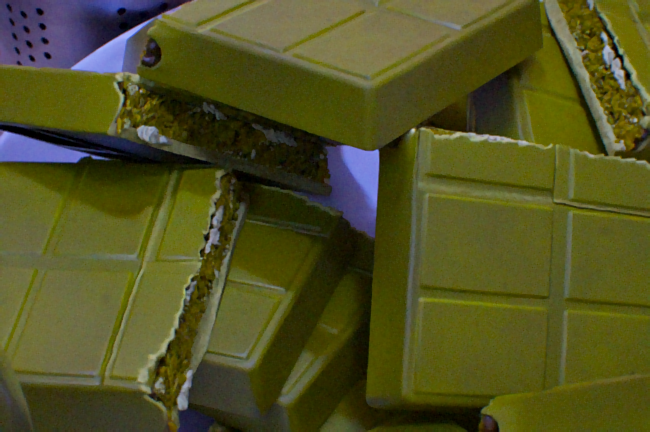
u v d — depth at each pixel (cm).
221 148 39.1
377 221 35.8
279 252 38.3
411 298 34.4
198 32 35.8
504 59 37.9
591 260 36.3
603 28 39.7
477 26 36.7
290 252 38.2
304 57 34.4
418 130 35.4
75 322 34.6
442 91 35.7
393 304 34.8
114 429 33.8
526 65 39.7
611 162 36.8
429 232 34.6
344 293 39.3
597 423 30.8
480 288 35.0
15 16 48.6
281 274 37.7
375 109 33.6
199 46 35.8
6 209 37.9
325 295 38.8
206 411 38.4
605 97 38.8
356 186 47.1
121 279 35.6
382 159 35.8
